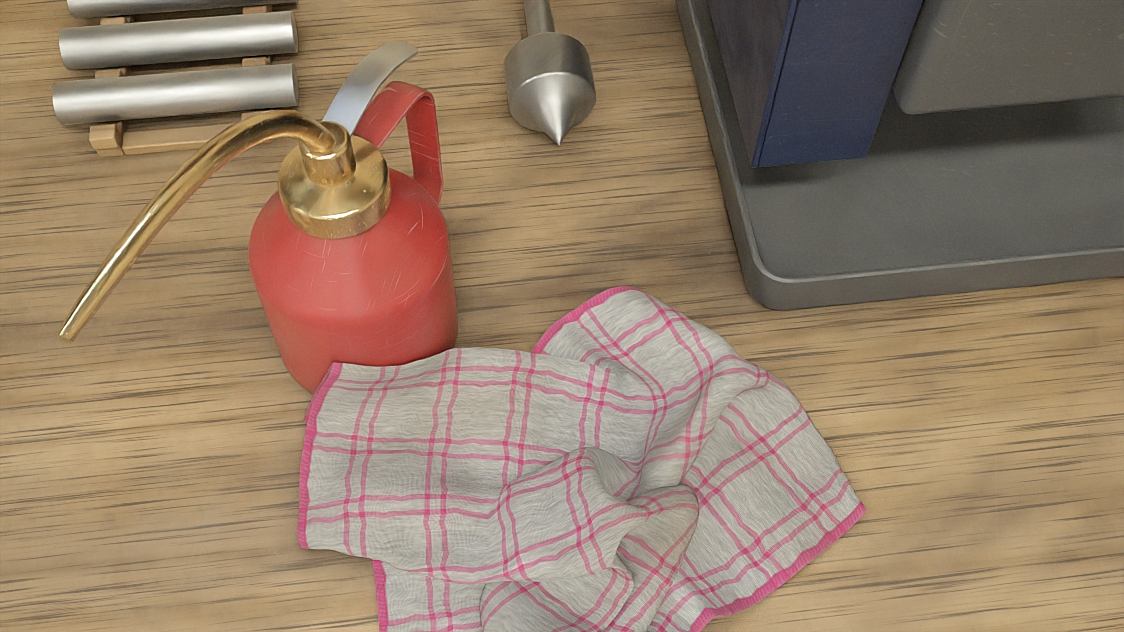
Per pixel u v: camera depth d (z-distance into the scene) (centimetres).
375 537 46.8
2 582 46.5
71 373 51.3
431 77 60.5
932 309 53.8
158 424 50.2
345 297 44.4
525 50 56.3
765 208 56.2
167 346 52.1
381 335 45.9
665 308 49.1
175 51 58.3
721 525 48.0
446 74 60.6
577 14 62.9
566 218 56.1
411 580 46.7
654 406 50.4
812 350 52.6
